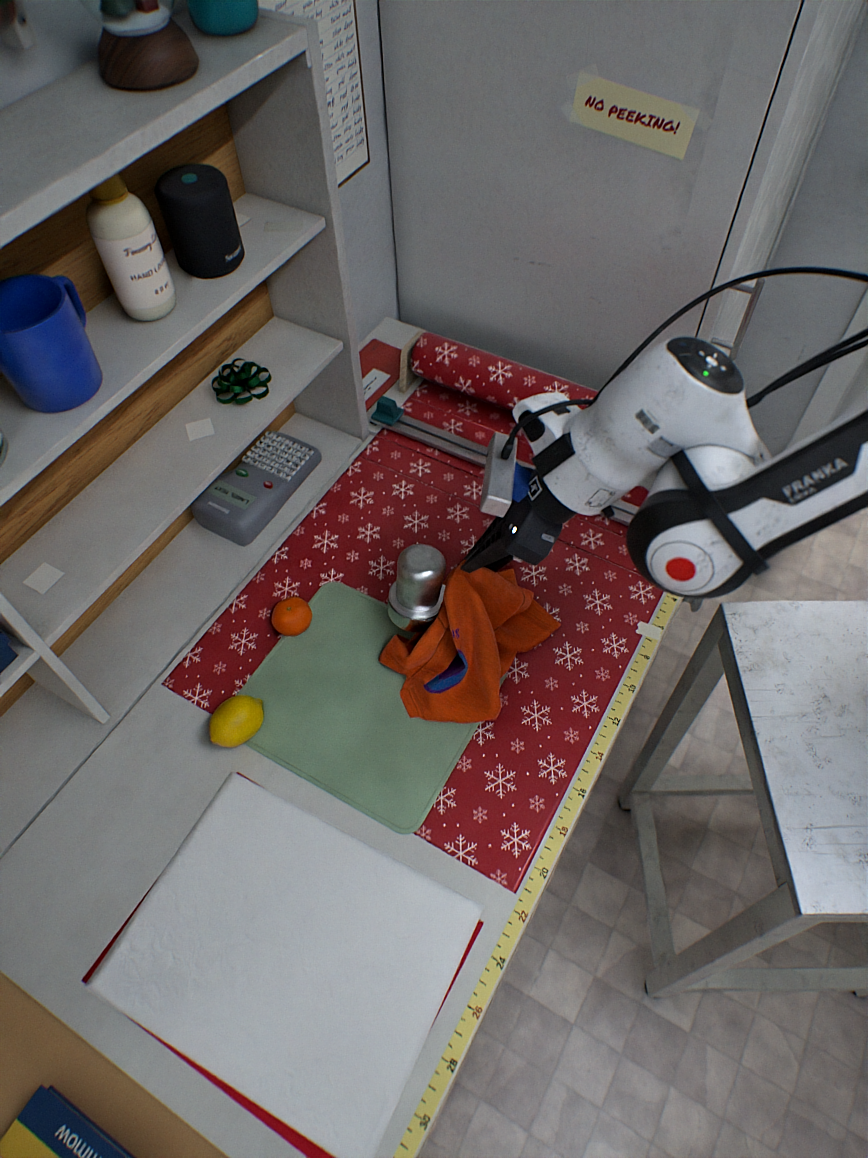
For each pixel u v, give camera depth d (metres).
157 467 0.923
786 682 1.012
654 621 0.995
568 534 1.081
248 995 0.758
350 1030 0.738
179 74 0.666
